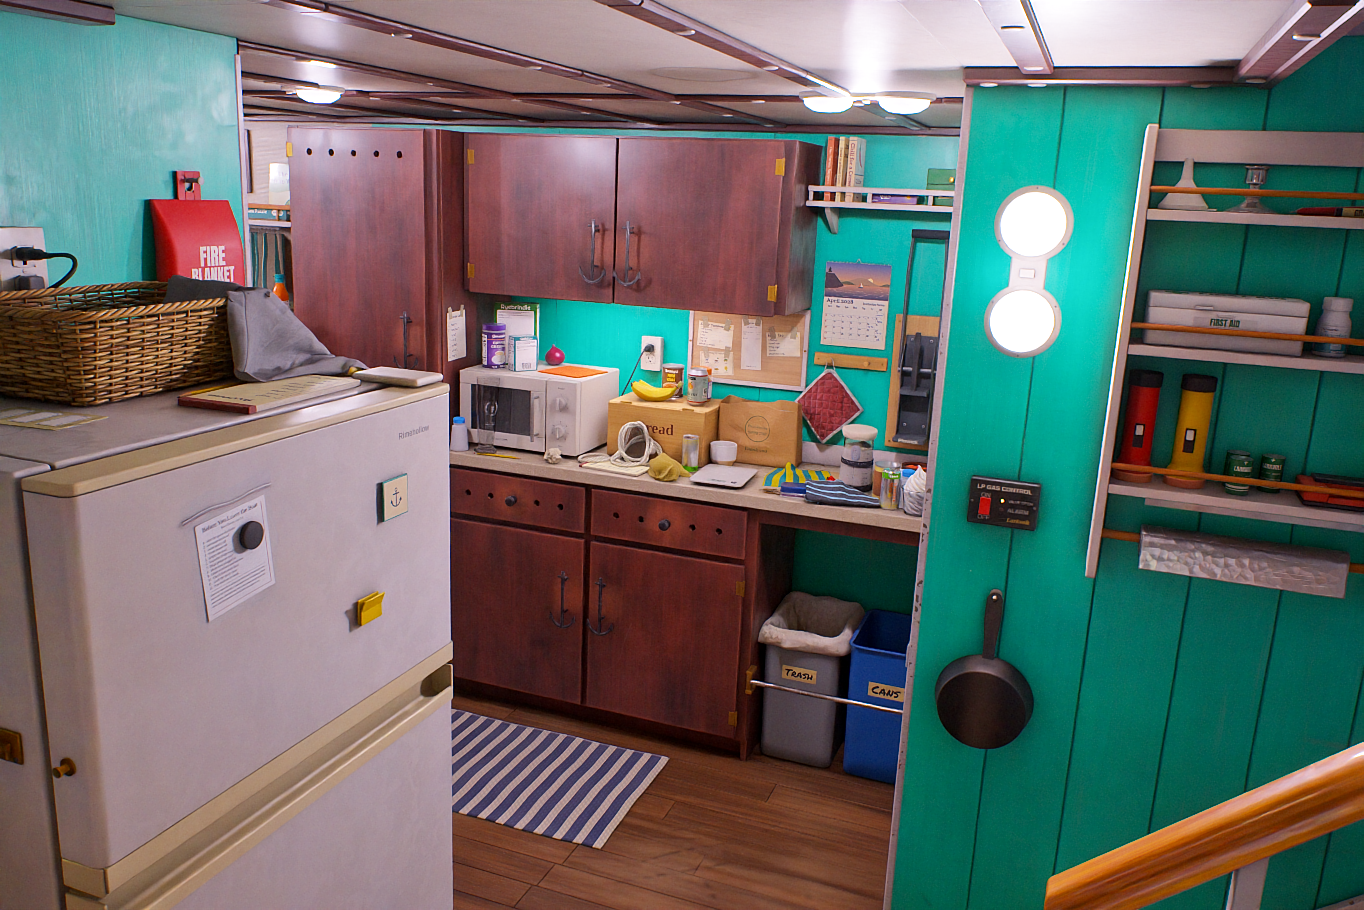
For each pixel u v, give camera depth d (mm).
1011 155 1834
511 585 3625
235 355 1363
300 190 3606
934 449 1982
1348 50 1633
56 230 1544
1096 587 1930
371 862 1434
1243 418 1788
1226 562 1761
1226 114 1708
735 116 2994
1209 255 1757
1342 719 1827
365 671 1368
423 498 1442
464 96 2720
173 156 1720
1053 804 2041
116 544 984
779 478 3434
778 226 3198
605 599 3503
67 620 961
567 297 3496
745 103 2697
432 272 3510
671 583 3403
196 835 1174
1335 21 1094
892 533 3130
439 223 3479
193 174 1752
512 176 3479
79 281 1589
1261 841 1143
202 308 1340
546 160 3424
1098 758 1992
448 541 1514
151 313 1261
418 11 1445
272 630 1195
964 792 2100
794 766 3469
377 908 1461
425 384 1437
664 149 3276
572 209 3426
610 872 2893
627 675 3532
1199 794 1939
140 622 1021
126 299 1504
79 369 1197
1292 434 1767
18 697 1008
